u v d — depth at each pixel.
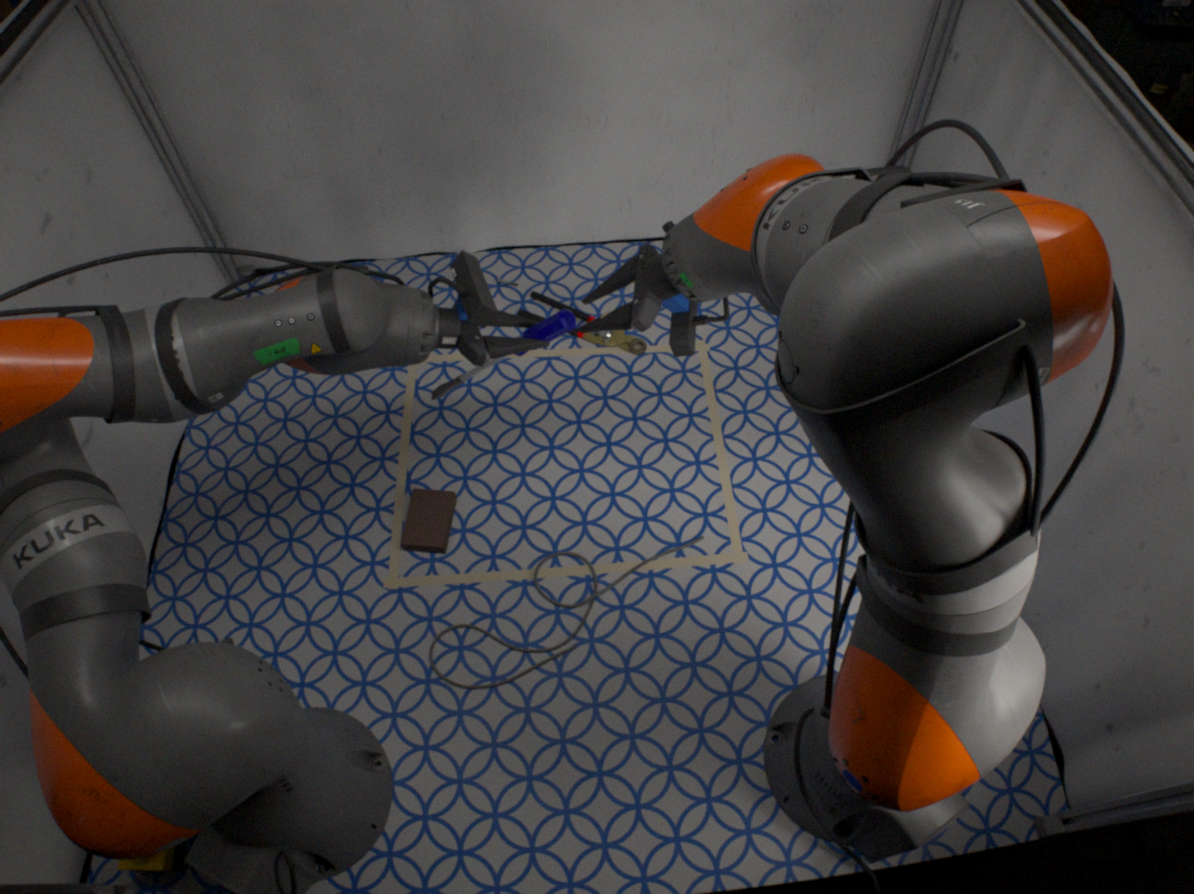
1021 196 0.417
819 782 0.869
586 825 0.952
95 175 1.034
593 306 1.441
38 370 0.658
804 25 1.152
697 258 0.816
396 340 0.894
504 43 1.151
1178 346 0.732
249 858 0.787
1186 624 0.732
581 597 1.128
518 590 1.134
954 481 0.459
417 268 1.501
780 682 1.056
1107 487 0.881
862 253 0.408
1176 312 0.729
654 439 1.279
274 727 0.665
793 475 1.241
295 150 1.277
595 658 1.077
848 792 0.825
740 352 1.381
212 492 1.221
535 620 1.108
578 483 1.233
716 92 1.257
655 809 0.963
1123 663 0.838
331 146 1.278
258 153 1.266
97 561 0.646
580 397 1.326
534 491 1.225
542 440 1.278
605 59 1.191
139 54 1.080
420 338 0.910
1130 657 0.825
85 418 1.003
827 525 1.191
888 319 0.392
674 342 0.918
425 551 1.162
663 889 0.907
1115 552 0.863
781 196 0.622
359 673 1.060
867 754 0.615
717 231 0.788
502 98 1.240
